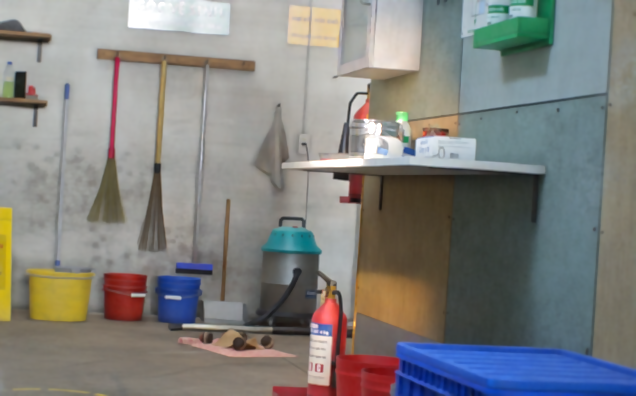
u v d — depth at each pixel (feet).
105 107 27.775
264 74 28.362
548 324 12.095
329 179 28.639
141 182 27.924
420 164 12.145
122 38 27.815
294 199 28.512
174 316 26.473
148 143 27.941
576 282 11.571
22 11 27.442
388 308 16.959
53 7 27.551
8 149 27.425
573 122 11.831
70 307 25.505
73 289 25.501
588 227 11.404
